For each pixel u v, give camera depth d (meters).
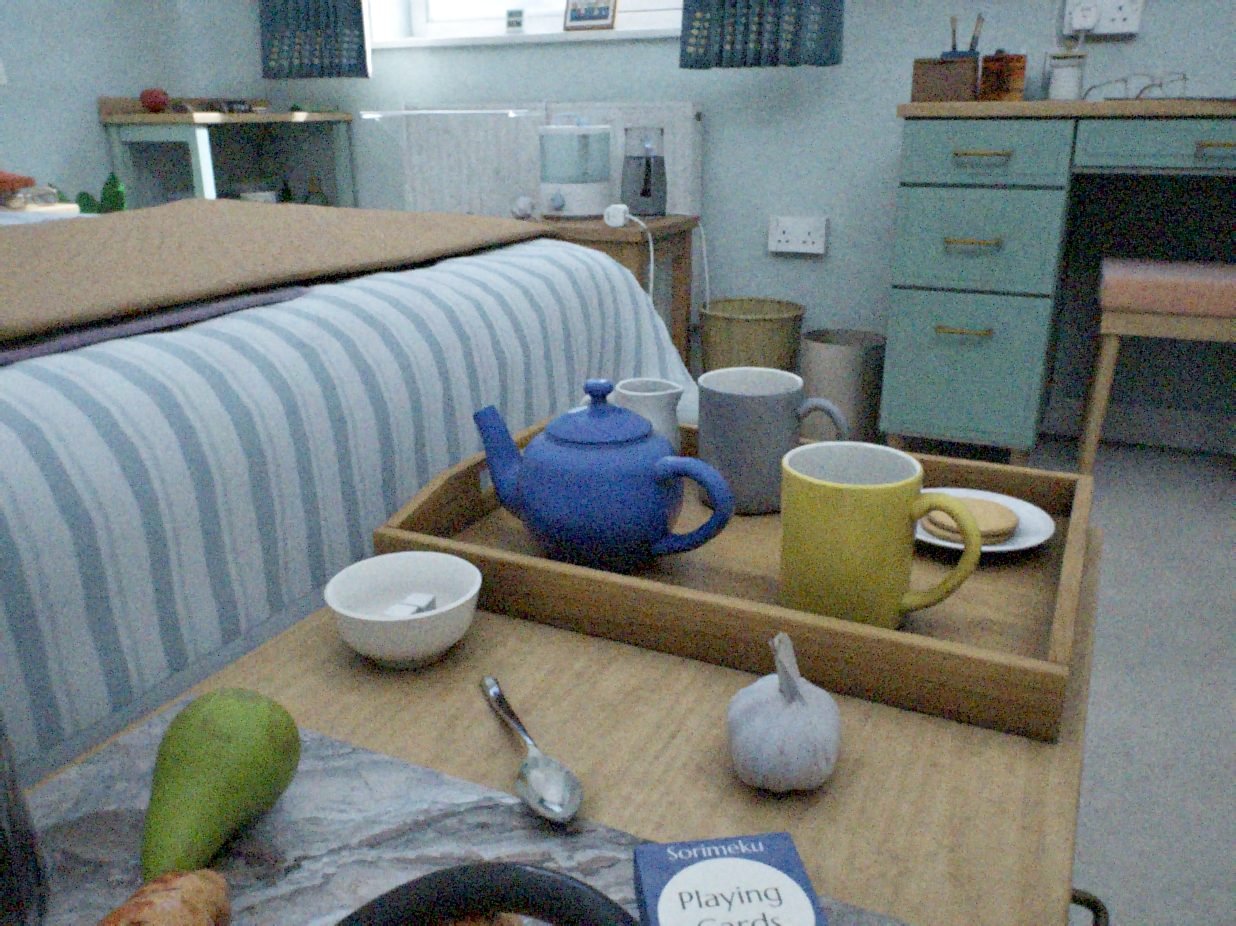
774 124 2.534
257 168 3.217
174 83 2.900
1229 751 1.241
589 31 2.646
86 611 0.520
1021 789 0.466
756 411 0.730
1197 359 2.277
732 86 2.552
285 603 0.654
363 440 0.705
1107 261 2.077
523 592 0.618
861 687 0.536
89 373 0.566
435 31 3.074
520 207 2.407
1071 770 0.479
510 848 0.430
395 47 2.915
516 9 2.756
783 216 2.574
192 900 0.359
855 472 0.620
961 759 0.488
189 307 0.694
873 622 0.574
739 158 2.598
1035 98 2.265
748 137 2.572
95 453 0.529
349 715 0.527
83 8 2.623
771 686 0.468
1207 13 2.083
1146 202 2.208
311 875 0.415
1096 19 2.134
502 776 0.478
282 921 0.392
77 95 2.641
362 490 0.709
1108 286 1.891
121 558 0.534
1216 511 1.980
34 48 2.522
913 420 2.111
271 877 0.415
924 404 2.091
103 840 0.436
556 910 0.314
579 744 0.502
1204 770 1.206
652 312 1.116
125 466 0.539
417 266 0.968
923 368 2.070
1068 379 2.409
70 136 2.639
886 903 0.400
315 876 0.415
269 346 0.661
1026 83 2.264
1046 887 0.407
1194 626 1.541
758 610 0.551
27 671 0.492
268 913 0.396
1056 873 0.415
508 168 2.790
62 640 0.509
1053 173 1.861
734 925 0.362
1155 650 1.474
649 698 0.541
